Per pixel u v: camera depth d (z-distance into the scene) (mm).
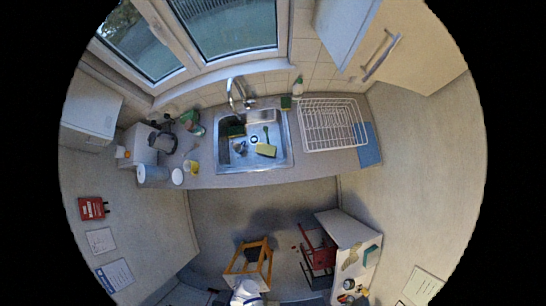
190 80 574
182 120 737
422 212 300
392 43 90
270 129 955
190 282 1385
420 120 328
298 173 731
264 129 919
